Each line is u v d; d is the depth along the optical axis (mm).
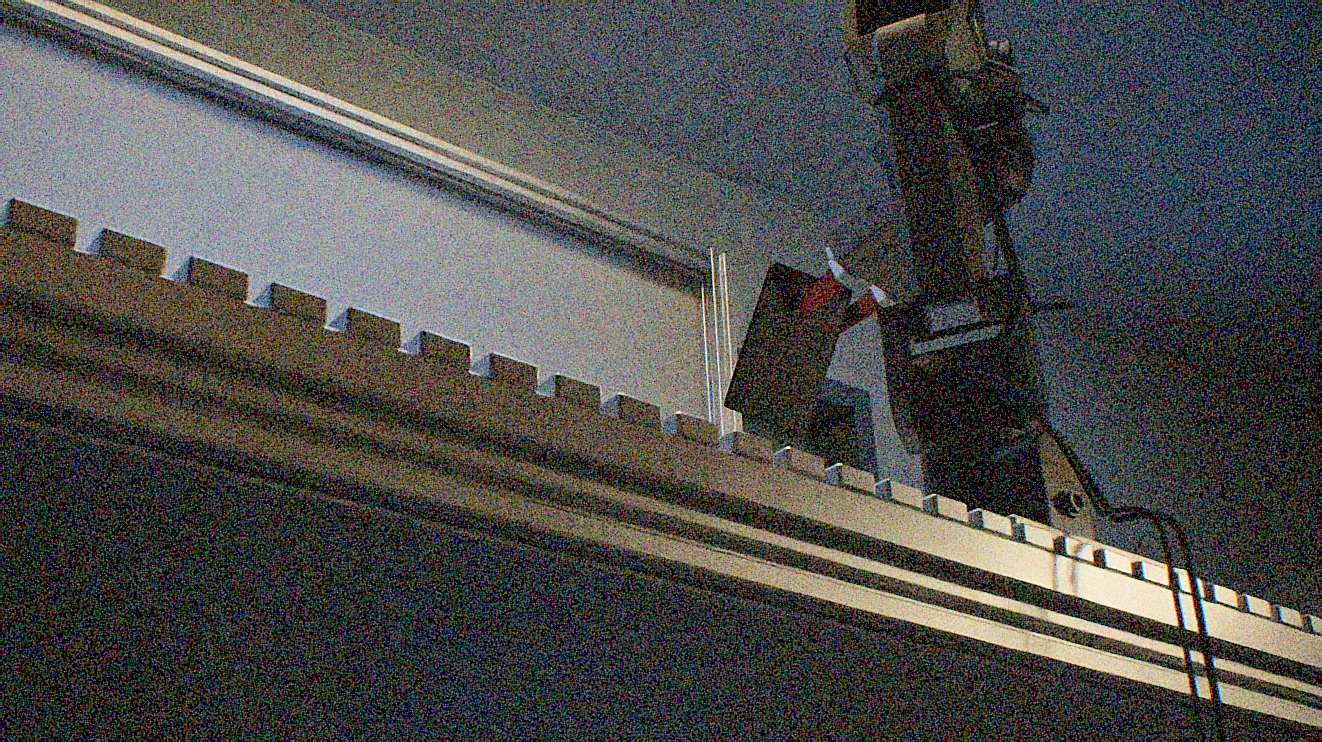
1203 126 2990
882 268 1331
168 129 1850
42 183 1725
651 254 2246
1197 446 3786
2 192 1692
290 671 865
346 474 545
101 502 643
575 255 2176
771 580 649
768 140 3033
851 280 1344
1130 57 2804
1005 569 728
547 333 2090
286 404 541
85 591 744
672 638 810
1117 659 771
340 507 567
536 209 2142
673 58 2808
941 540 708
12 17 1773
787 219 3218
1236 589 3651
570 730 983
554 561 618
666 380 2191
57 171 1742
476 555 699
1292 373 3927
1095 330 3720
